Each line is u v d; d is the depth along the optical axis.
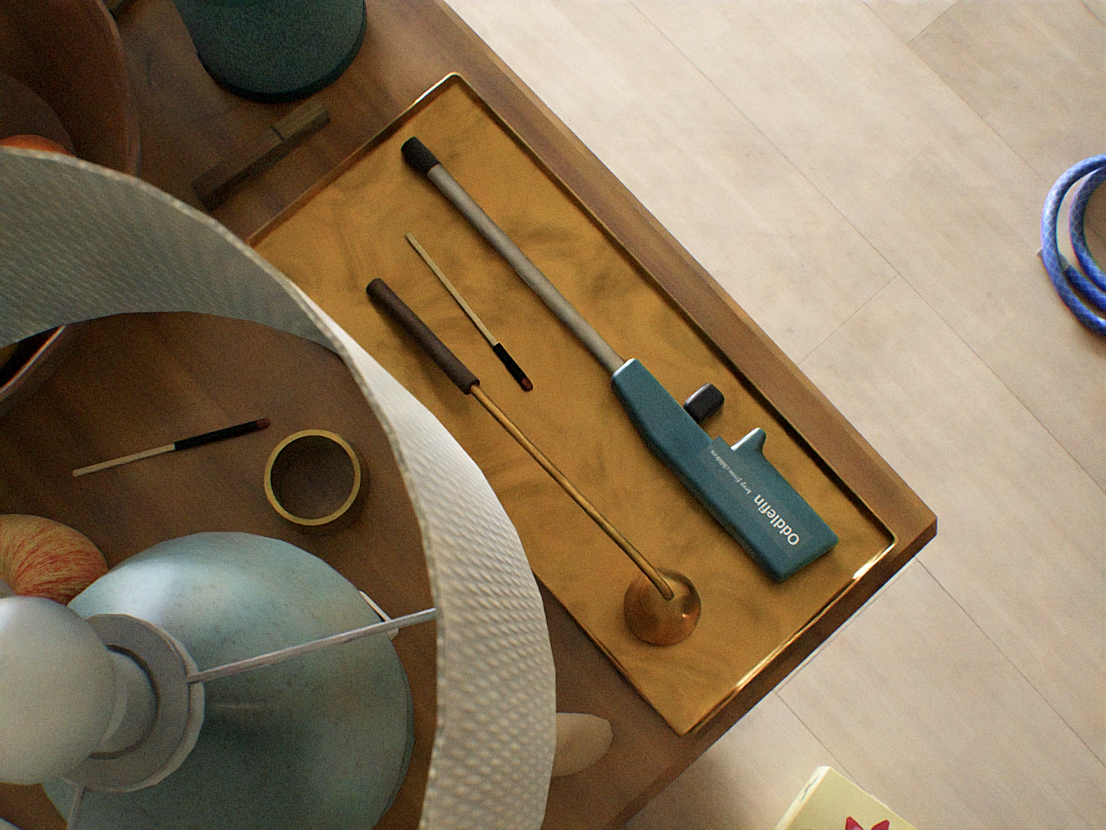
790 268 1.537
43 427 0.685
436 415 0.684
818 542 0.654
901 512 0.676
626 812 0.651
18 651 0.326
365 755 0.517
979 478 1.492
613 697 0.659
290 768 0.471
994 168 1.560
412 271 0.698
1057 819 1.422
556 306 0.681
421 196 0.706
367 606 0.559
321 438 0.661
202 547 0.519
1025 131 1.569
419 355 0.690
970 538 1.480
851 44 1.590
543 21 1.595
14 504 0.677
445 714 0.269
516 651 0.365
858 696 1.448
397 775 0.550
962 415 1.505
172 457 0.682
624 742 0.655
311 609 0.508
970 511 1.485
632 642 0.663
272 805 0.470
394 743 0.541
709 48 1.588
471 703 0.297
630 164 1.561
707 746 0.660
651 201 1.552
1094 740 1.438
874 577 0.670
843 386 1.512
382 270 0.698
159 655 0.412
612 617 0.665
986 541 1.479
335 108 0.717
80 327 0.622
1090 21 1.597
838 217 1.549
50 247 0.379
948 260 1.539
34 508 0.677
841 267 1.537
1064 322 1.526
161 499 0.678
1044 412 1.506
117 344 0.693
